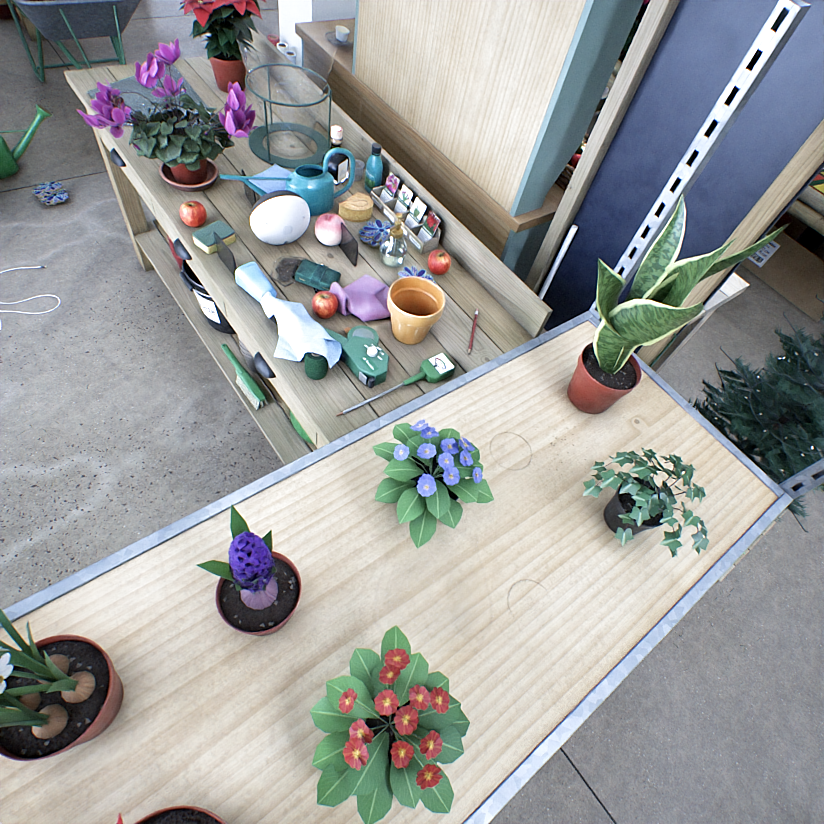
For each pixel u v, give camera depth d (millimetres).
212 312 1900
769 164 1135
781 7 710
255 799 610
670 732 1691
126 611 693
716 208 1259
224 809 600
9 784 578
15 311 2125
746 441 1455
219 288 1330
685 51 1169
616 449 992
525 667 745
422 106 1737
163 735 627
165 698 648
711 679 1810
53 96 2970
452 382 1005
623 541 792
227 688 666
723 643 1890
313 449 1800
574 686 742
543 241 1671
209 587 728
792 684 1852
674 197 933
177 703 647
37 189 2478
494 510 874
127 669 658
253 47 1802
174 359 2139
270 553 574
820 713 1812
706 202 1272
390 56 1756
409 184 1577
